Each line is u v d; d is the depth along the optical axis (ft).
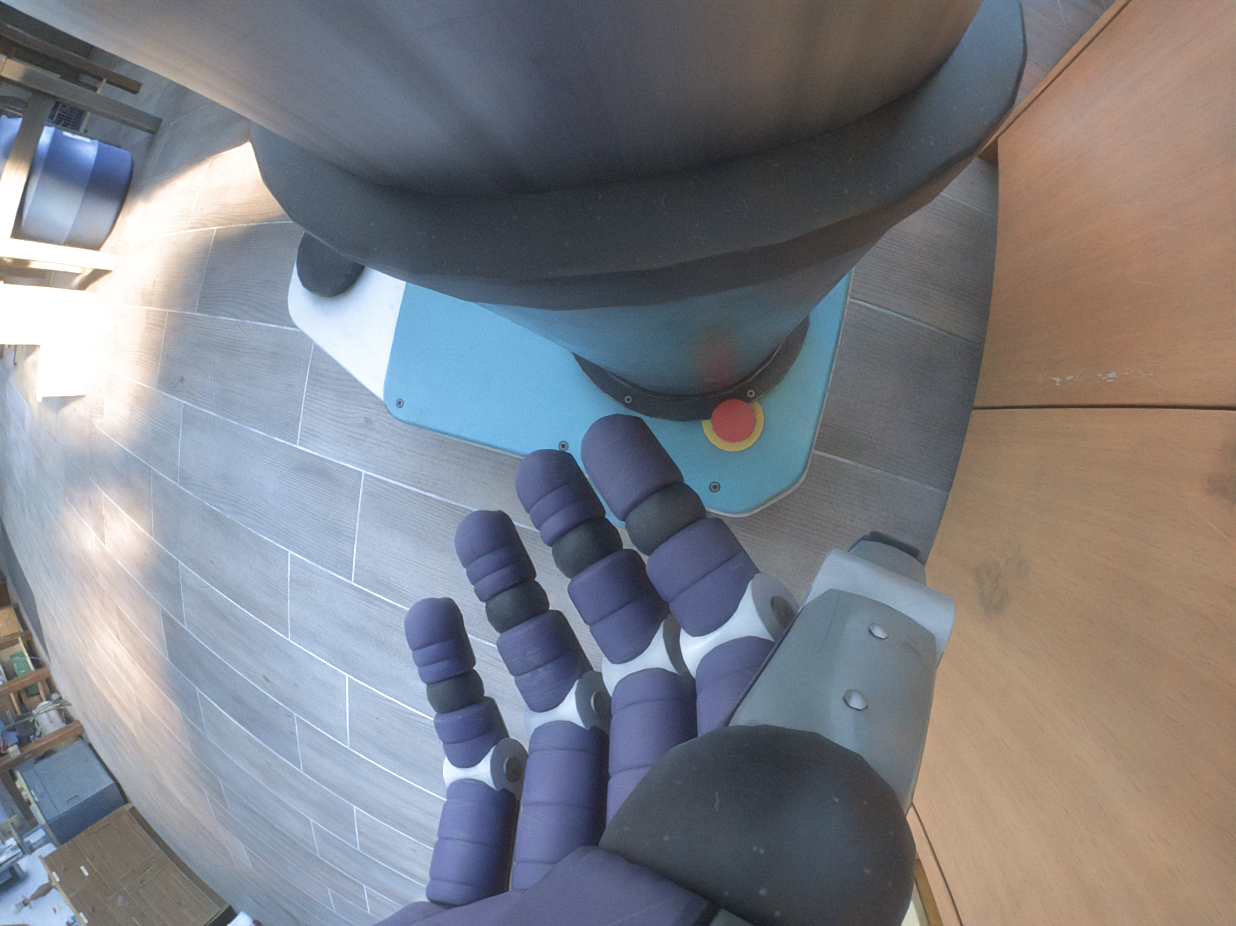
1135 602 0.529
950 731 1.031
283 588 2.467
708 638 0.226
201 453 2.533
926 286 1.583
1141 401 0.593
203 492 2.570
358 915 3.043
